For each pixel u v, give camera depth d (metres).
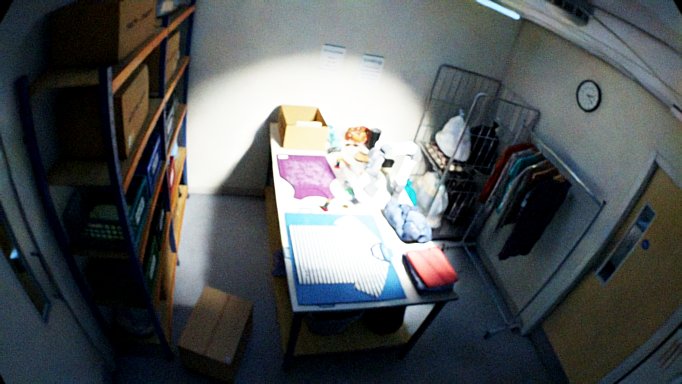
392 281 1.964
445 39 2.929
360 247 2.118
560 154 2.601
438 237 3.547
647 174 1.712
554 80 2.602
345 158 2.903
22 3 0.599
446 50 3.006
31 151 0.912
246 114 3.028
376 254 2.105
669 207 1.551
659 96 1.241
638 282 1.777
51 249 1.165
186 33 2.406
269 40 2.639
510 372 2.513
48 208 1.090
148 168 1.676
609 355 1.900
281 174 2.515
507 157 2.679
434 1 2.662
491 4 1.686
